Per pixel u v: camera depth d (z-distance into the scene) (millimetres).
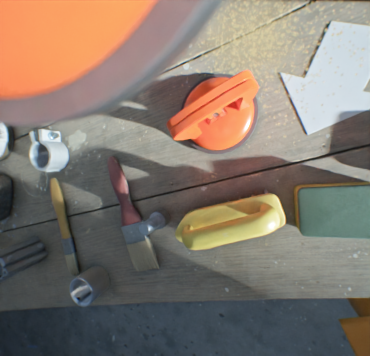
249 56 303
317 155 286
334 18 268
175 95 344
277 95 295
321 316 1047
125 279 408
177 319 1315
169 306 1326
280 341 1122
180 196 355
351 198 250
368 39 258
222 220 299
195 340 1286
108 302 427
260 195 283
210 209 303
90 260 433
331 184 270
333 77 272
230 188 327
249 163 315
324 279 295
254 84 222
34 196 471
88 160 413
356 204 249
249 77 223
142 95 363
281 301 1102
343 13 265
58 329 1673
